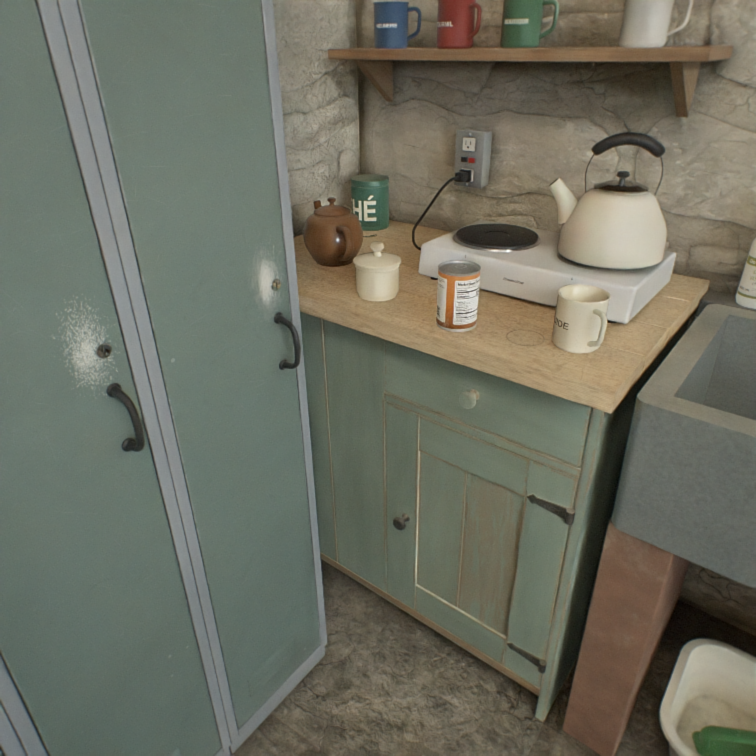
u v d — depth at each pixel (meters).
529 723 1.363
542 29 1.309
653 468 0.932
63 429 0.761
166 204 0.783
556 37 1.297
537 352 0.999
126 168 0.727
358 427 1.355
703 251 1.286
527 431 1.064
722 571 0.933
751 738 1.249
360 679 1.457
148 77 0.717
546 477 1.078
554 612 1.202
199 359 0.900
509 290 1.192
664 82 1.216
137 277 0.780
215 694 1.178
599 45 1.255
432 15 1.455
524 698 1.413
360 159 1.812
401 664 1.490
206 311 0.884
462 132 1.463
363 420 1.334
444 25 1.303
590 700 1.252
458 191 1.596
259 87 0.845
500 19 1.359
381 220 1.646
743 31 1.104
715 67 1.154
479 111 1.472
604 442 1.021
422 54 1.313
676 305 1.171
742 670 1.357
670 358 1.019
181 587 1.014
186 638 1.062
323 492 1.549
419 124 1.580
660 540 0.978
